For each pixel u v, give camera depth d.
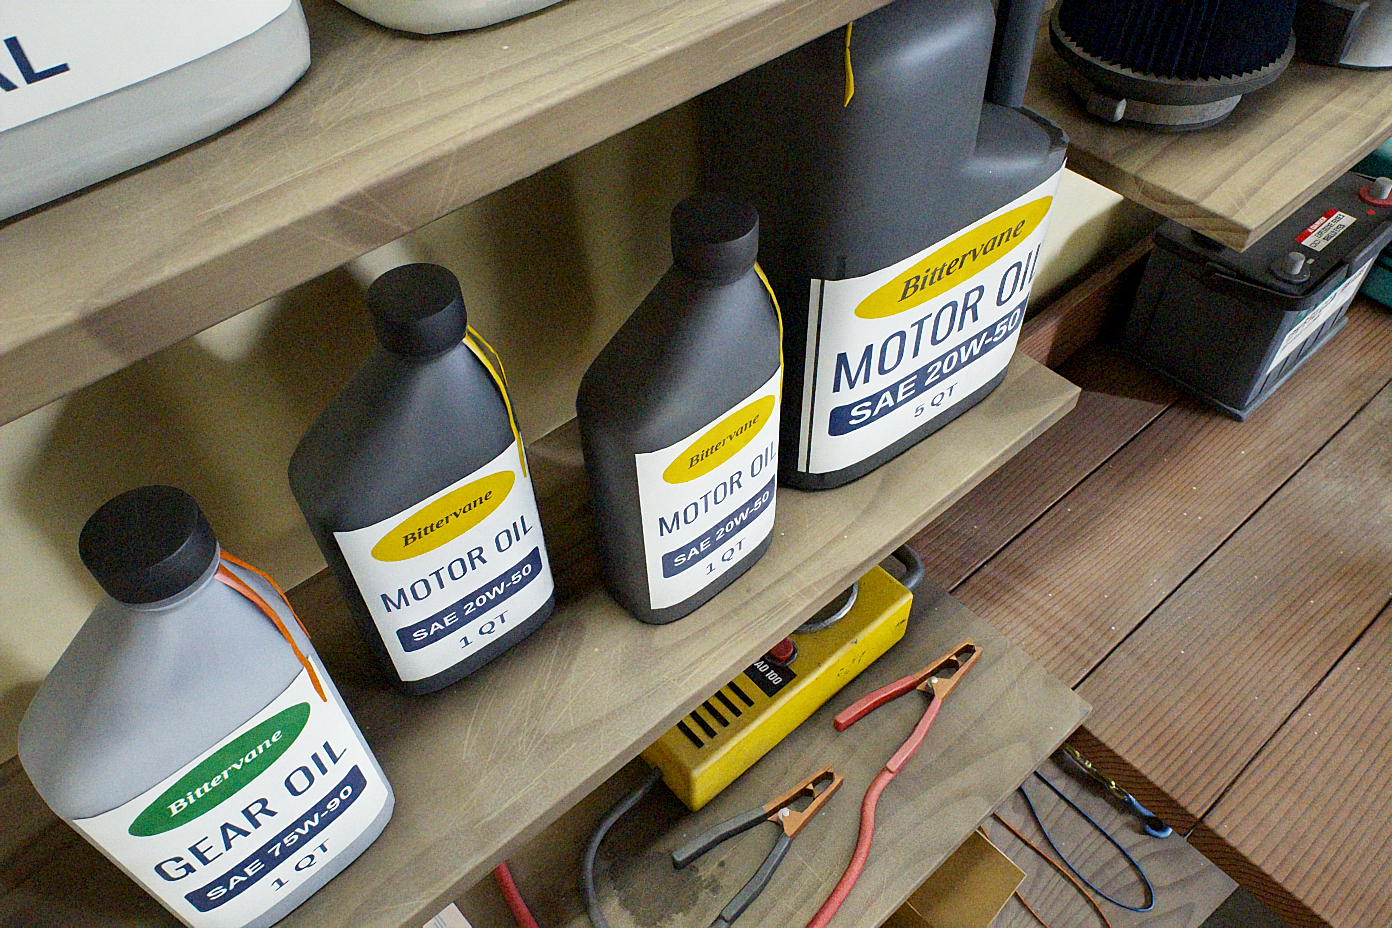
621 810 0.828
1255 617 1.056
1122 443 1.214
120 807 0.380
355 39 0.308
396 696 0.572
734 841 0.819
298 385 0.603
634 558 0.551
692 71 0.309
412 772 0.543
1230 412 1.228
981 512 1.154
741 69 0.322
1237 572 1.092
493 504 0.503
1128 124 0.701
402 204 0.269
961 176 0.525
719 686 0.586
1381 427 1.218
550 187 0.645
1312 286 1.103
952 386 0.658
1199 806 0.930
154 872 0.417
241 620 0.385
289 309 0.571
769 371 0.512
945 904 1.366
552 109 0.283
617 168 0.673
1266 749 0.963
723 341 0.480
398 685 0.563
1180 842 1.592
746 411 0.514
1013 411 0.699
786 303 0.555
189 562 0.357
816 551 0.628
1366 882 0.883
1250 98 0.720
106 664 0.369
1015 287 0.633
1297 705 0.992
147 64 0.250
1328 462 1.186
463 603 0.534
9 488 0.523
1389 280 1.314
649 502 0.512
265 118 0.280
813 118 0.468
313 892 0.499
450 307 0.433
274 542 0.659
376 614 0.509
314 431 0.469
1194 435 1.218
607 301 0.739
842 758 0.862
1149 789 0.955
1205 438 1.215
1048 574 1.097
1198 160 0.674
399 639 0.526
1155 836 1.592
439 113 0.279
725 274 0.468
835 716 0.868
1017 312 0.659
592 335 0.749
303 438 0.476
